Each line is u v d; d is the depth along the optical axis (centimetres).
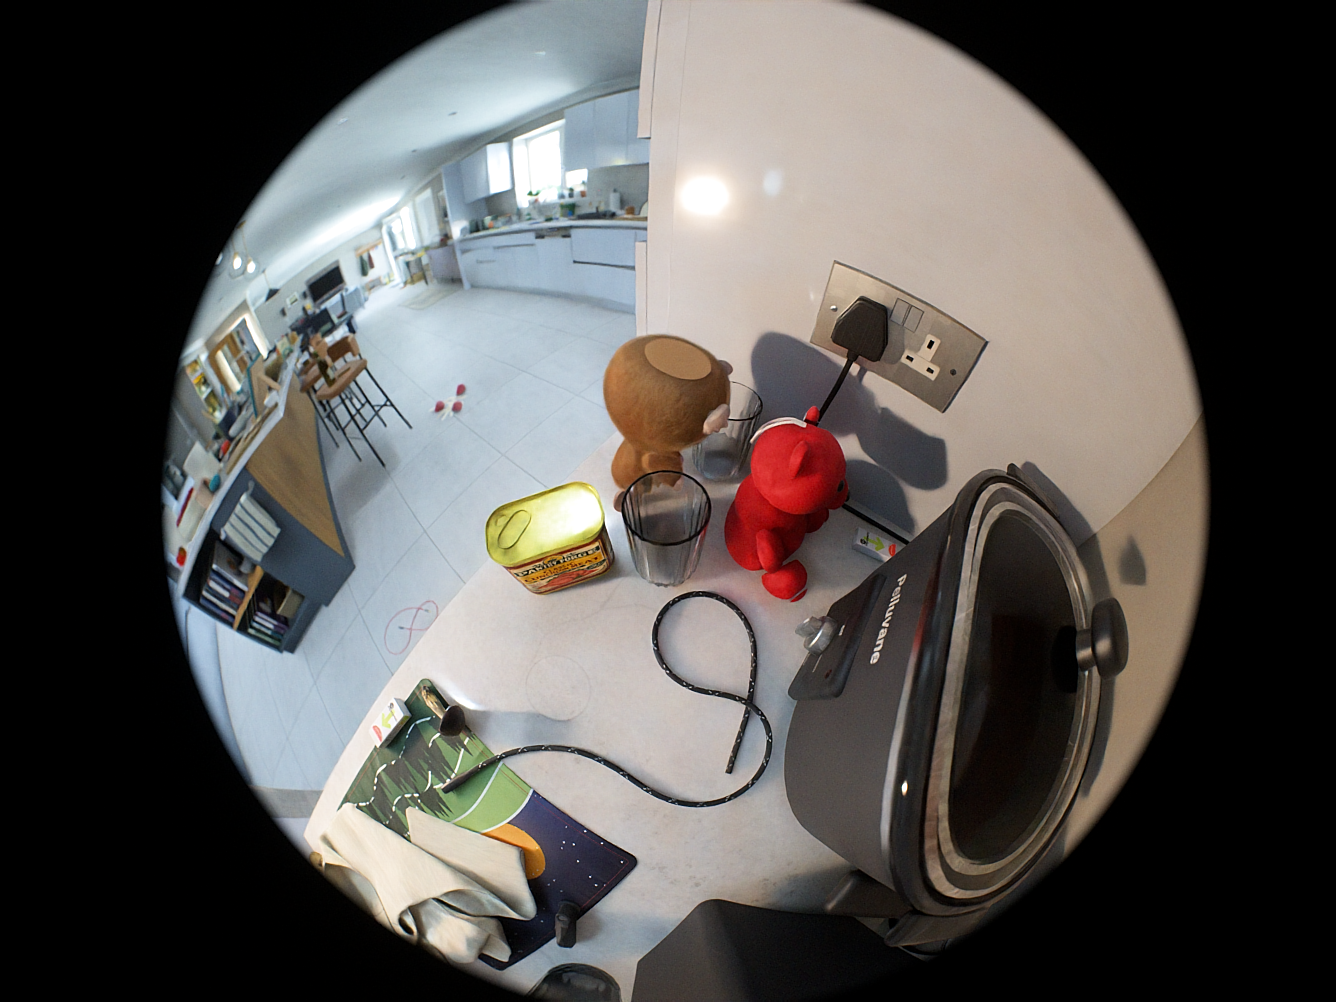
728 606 28.6
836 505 22.8
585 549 24.4
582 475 36.7
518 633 25.6
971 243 11.7
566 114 124.0
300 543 69.7
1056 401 13.7
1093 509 14.2
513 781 17.2
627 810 17.3
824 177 14.7
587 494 25.6
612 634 26.7
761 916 8.3
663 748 21.1
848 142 11.1
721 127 14.3
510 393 186.6
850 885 6.1
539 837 14.2
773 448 21.5
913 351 20.9
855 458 33.4
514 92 79.1
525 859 12.2
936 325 18.0
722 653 26.3
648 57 9.2
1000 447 20.6
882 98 6.2
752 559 27.7
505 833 13.6
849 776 10.2
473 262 299.5
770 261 23.2
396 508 129.8
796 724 18.7
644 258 31.7
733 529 28.6
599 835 15.4
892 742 8.7
